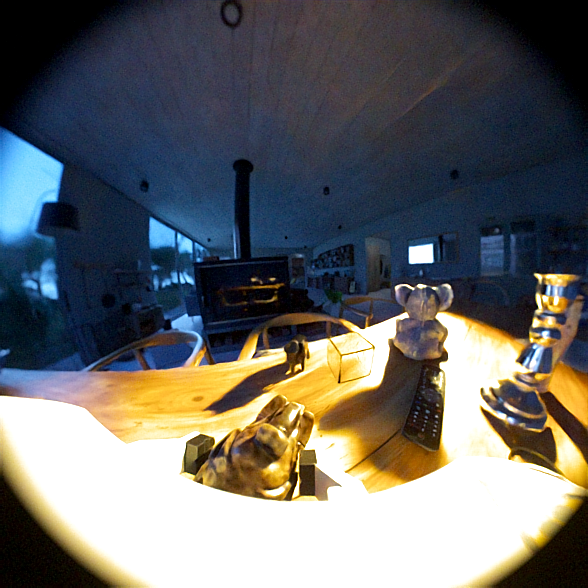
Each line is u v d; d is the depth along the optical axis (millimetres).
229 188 1991
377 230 3942
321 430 139
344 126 951
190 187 1649
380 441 108
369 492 58
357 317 2630
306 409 177
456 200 1644
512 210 807
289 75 438
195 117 622
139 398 138
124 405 112
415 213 2616
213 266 1377
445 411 113
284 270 1701
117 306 1194
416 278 2654
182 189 1626
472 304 532
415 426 100
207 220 3082
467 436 68
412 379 197
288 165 1638
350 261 5275
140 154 708
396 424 124
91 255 767
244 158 1370
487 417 72
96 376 136
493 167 731
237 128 890
